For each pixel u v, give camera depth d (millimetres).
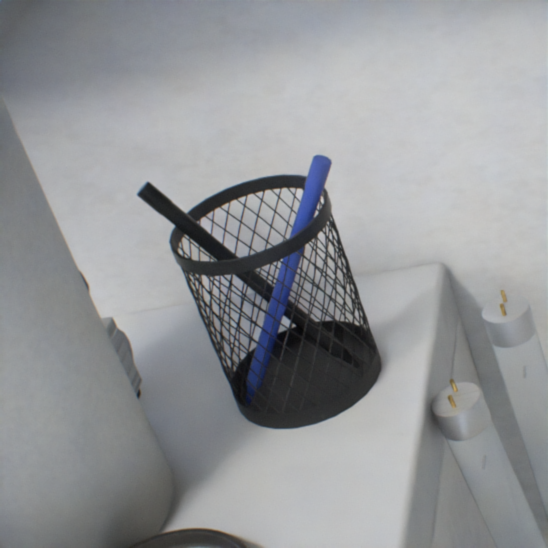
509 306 676
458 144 689
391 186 708
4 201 499
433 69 666
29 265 512
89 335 550
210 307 606
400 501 568
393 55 664
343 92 679
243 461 622
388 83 673
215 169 714
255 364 638
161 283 762
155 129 704
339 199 716
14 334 510
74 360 537
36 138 715
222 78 682
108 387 560
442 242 725
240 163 710
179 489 616
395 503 568
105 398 557
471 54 659
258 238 737
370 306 709
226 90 686
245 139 701
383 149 696
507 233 717
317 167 585
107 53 681
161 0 660
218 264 583
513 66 660
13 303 507
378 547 547
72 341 537
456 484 665
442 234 722
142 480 580
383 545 547
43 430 530
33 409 524
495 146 687
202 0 658
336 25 658
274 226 731
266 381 669
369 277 735
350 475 592
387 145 694
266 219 729
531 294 738
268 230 733
